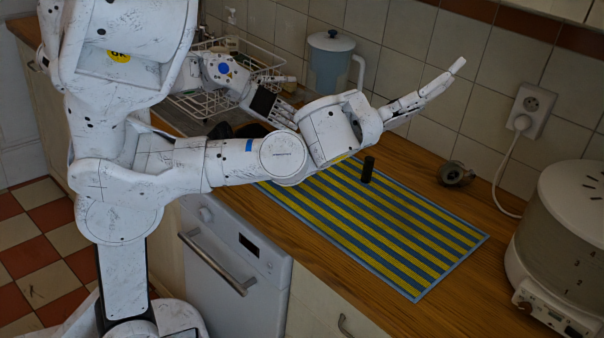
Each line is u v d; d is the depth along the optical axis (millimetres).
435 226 1202
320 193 1273
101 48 632
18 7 2186
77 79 602
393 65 1475
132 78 633
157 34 594
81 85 612
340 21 1560
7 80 2305
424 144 1497
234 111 1599
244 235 1257
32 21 2079
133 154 794
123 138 757
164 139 822
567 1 805
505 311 1008
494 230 1212
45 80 2045
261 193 1259
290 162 767
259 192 1262
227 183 797
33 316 1947
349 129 782
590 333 907
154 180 766
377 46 1492
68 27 563
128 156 777
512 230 1217
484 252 1146
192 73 1209
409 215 1228
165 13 589
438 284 1054
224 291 1473
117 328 1142
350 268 1072
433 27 1340
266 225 1166
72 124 690
